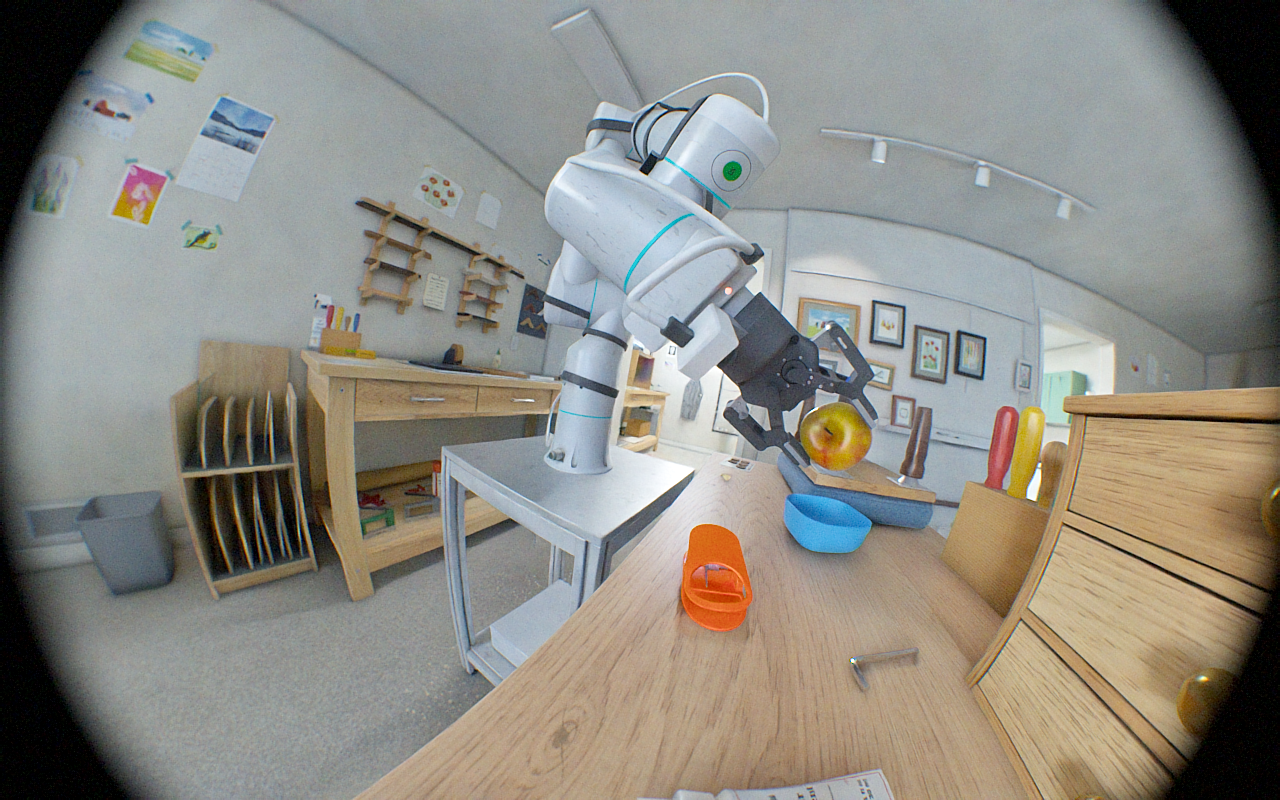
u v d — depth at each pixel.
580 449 0.562
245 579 0.353
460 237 1.438
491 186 1.505
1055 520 0.060
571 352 0.570
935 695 0.071
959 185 0.806
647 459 0.755
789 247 1.651
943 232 1.201
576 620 0.149
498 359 1.871
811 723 0.079
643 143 0.312
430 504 1.044
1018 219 0.718
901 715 0.068
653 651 0.133
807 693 0.099
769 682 0.110
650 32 0.612
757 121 0.182
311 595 0.514
